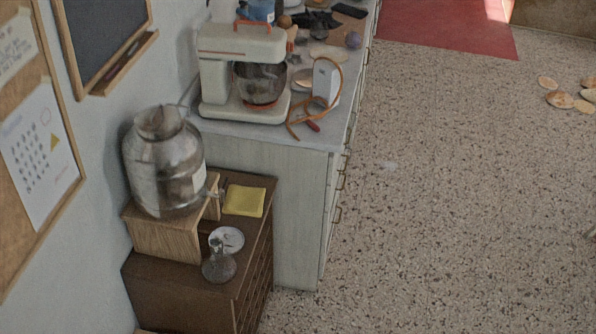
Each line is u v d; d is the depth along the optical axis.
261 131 1.941
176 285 1.644
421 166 3.183
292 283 2.475
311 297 2.466
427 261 2.640
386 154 3.257
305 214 2.148
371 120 3.513
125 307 1.758
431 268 2.607
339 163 2.288
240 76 2.007
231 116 1.959
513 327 2.345
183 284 1.642
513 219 2.868
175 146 1.455
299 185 2.050
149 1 1.538
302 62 2.313
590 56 4.354
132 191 1.570
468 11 4.877
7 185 1.042
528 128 3.510
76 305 1.421
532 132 3.477
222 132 1.957
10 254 1.080
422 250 2.694
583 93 3.826
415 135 3.407
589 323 2.350
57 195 1.239
